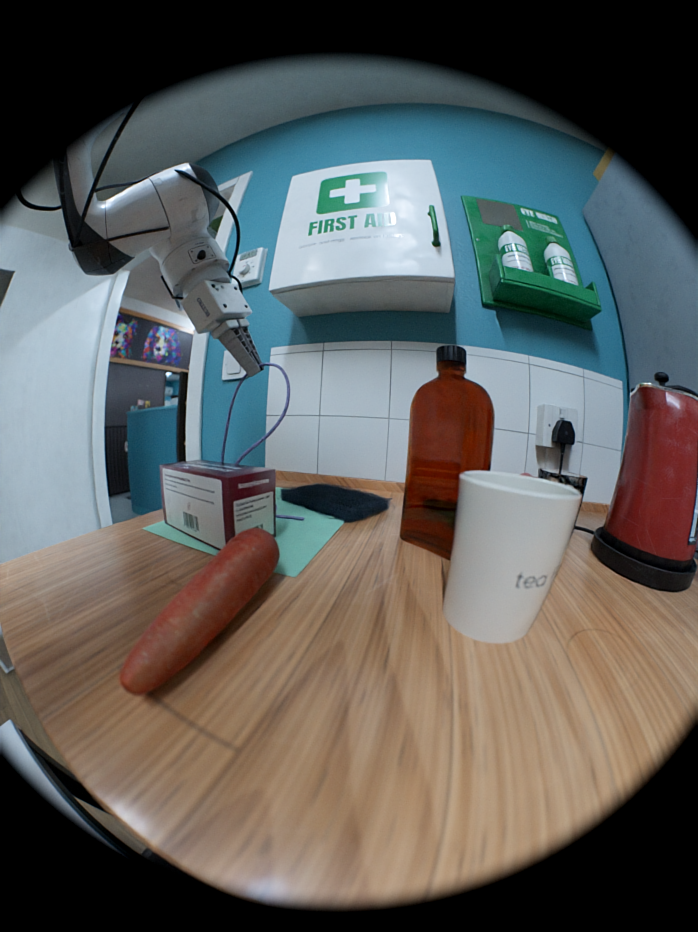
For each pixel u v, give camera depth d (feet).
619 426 1.208
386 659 0.401
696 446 0.284
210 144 1.393
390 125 0.994
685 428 0.317
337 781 0.170
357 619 0.519
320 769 0.187
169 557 0.693
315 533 0.996
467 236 1.318
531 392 1.431
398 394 1.712
